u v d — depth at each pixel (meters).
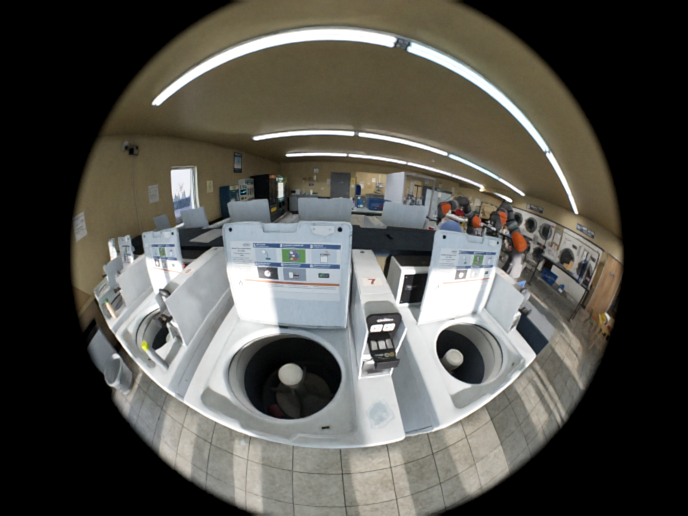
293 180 7.372
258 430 0.182
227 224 0.433
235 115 1.392
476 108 0.866
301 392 0.518
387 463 0.354
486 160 2.379
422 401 0.316
